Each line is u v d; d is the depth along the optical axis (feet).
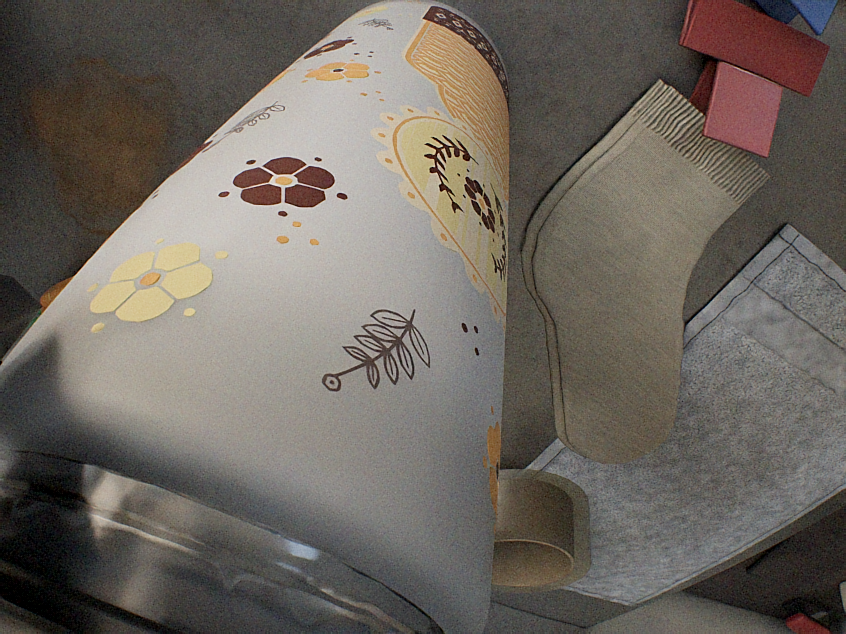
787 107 0.663
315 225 0.239
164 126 0.831
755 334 0.904
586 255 0.857
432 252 0.272
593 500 1.287
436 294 0.255
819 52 0.567
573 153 0.772
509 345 1.024
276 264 0.214
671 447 1.126
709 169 0.730
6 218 1.002
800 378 0.954
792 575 2.159
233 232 0.225
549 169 0.794
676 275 0.853
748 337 0.910
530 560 1.345
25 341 0.236
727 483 1.192
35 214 0.985
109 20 0.720
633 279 0.871
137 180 0.902
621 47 0.664
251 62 0.748
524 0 0.647
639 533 1.372
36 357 0.259
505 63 0.705
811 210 0.753
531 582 1.297
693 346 0.943
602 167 0.761
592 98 0.716
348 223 0.249
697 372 0.980
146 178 0.897
